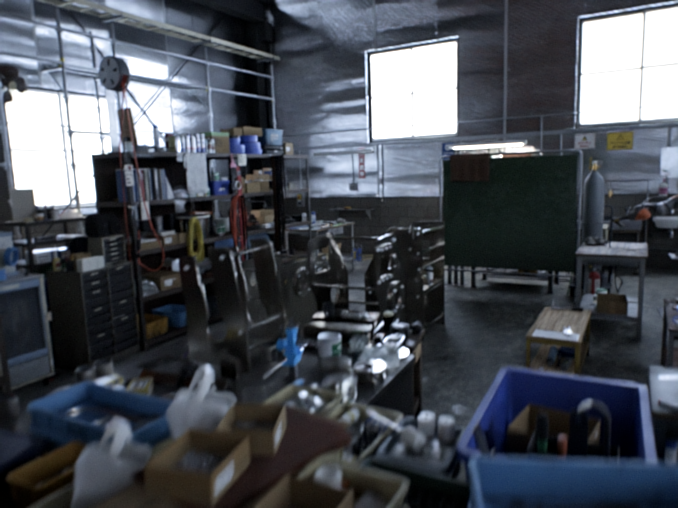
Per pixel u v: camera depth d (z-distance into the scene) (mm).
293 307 5657
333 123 11048
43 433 2105
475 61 9473
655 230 8499
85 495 1485
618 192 8675
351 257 9156
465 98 9654
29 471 1803
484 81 9448
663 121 8287
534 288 7445
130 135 5459
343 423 1778
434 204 10236
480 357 4806
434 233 5767
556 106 8938
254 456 1567
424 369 4564
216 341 3021
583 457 1609
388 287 4704
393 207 10665
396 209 10639
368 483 1474
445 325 5830
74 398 2327
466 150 9783
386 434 2010
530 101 9125
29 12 7557
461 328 5699
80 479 1518
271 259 3213
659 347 4901
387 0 10097
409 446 1916
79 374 2785
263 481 1433
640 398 2059
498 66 9295
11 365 4183
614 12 8380
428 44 9900
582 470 1261
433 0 9676
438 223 5728
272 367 2997
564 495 1276
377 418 2101
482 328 5673
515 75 9181
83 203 8483
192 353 3127
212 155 6051
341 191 11193
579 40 8674
